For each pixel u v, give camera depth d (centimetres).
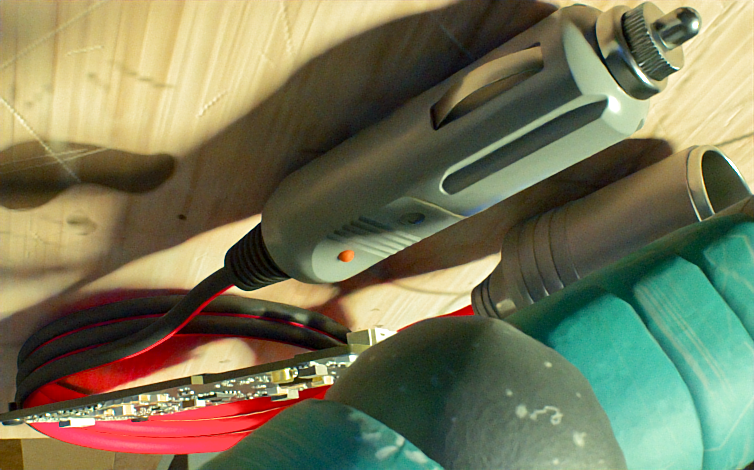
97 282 21.4
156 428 27.5
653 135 18.9
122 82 15.7
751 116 18.7
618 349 7.2
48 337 22.1
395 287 23.4
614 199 18.7
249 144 17.6
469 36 15.7
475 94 15.1
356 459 6.2
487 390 6.6
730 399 7.3
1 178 17.6
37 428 24.6
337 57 15.8
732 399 7.3
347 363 19.2
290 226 17.2
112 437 26.7
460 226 21.1
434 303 24.4
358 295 23.5
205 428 27.9
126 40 14.8
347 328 23.4
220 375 20.2
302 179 17.2
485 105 14.7
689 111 18.3
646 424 7.0
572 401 6.7
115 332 21.1
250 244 18.4
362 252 17.5
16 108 15.9
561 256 19.1
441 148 15.2
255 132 17.3
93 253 20.3
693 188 17.7
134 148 17.3
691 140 19.2
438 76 16.5
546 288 19.4
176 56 15.3
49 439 143.1
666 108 18.1
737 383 7.3
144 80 15.7
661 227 17.9
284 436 6.5
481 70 14.6
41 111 16.1
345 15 14.9
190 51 15.2
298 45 15.4
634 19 13.9
